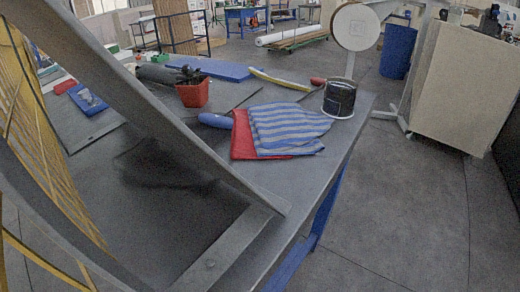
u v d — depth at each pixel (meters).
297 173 0.294
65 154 0.347
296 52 3.869
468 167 1.312
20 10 0.051
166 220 0.238
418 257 0.860
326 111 0.409
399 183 1.263
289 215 0.241
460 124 1.255
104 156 0.338
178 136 0.094
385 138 1.657
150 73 0.557
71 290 0.747
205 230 0.228
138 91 0.055
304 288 0.827
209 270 0.188
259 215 0.239
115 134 0.393
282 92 0.504
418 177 1.288
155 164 0.317
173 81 0.498
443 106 1.291
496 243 0.795
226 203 0.258
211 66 0.661
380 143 1.606
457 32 0.982
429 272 0.786
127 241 0.213
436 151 1.492
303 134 0.344
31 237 0.944
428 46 1.548
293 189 0.272
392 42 2.517
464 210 1.022
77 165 0.320
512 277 0.616
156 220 0.238
